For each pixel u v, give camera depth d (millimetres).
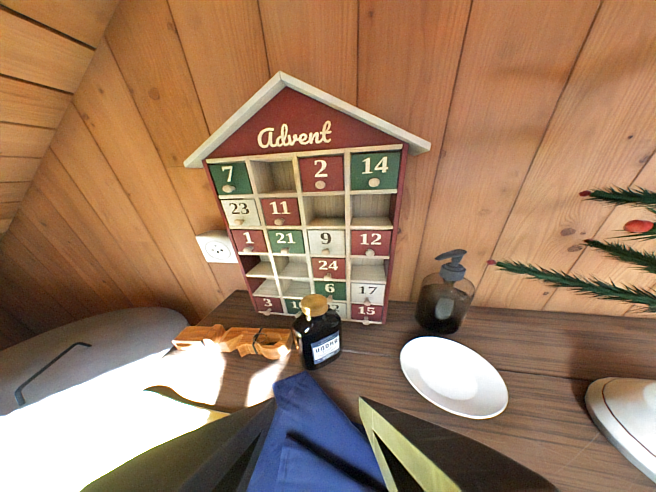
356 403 232
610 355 273
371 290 315
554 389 236
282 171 299
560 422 206
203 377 273
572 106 223
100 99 313
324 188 244
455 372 255
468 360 264
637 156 235
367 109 259
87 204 434
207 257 393
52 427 281
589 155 243
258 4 227
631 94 211
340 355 295
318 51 238
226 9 233
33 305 755
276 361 291
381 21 216
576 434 196
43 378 354
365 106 257
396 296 413
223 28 242
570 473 172
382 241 267
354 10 215
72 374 359
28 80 272
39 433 274
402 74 235
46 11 225
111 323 486
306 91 189
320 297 243
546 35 201
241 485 66
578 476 170
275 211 272
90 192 415
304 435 201
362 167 224
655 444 168
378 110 257
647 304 165
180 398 248
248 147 238
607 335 305
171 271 502
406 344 283
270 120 219
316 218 319
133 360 381
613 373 250
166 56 268
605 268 308
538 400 226
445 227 321
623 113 219
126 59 278
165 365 294
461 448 54
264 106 213
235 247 319
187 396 250
